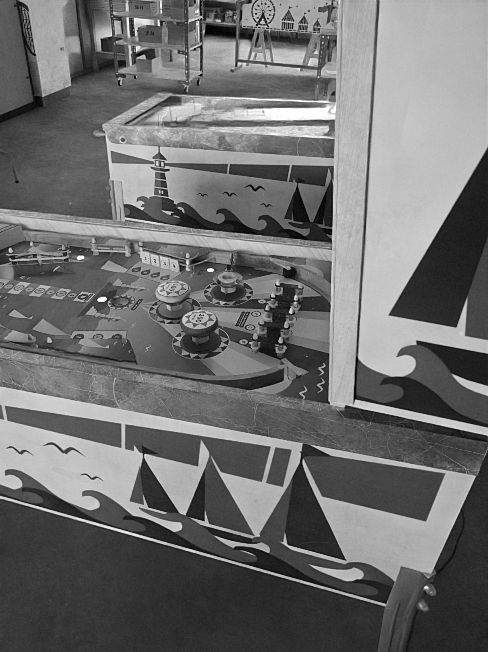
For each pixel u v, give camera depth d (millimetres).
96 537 1716
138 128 2096
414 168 487
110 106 5876
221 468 924
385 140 480
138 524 1094
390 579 974
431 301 557
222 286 1162
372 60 444
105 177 4197
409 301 563
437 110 456
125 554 1673
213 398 832
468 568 1684
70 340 1005
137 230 1344
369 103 463
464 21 416
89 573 1619
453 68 436
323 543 967
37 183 4041
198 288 1217
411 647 1488
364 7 425
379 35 436
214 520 1016
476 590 1628
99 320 1118
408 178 493
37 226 1419
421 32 428
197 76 6827
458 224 505
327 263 1237
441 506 835
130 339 1061
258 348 1009
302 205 2097
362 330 598
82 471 1041
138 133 2107
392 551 928
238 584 1611
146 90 6534
